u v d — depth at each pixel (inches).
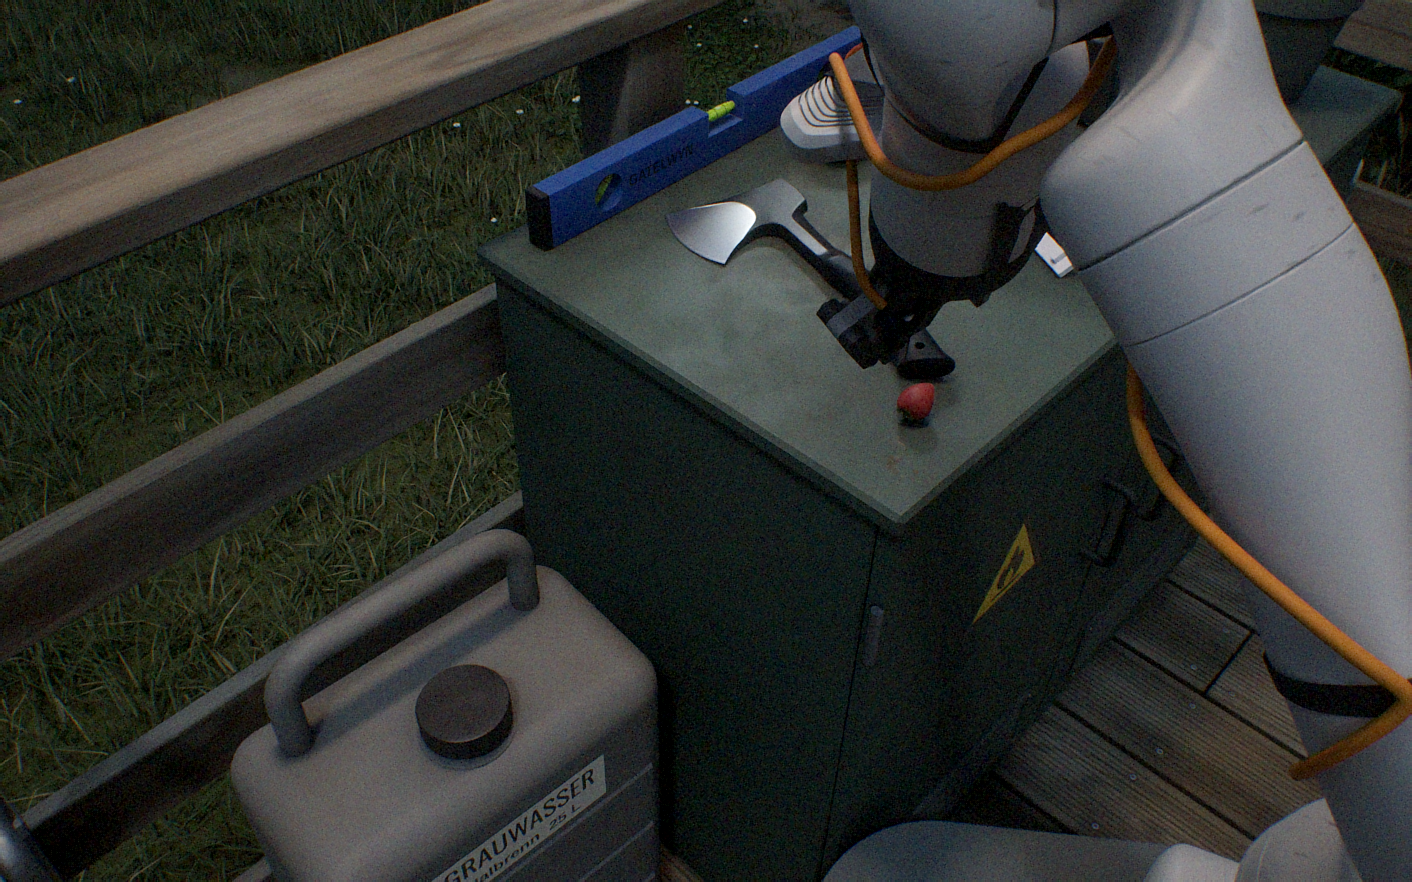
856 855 42.19
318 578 90.84
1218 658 63.08
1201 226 12.29
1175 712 60.58
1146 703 60.97
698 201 41.60
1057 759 58.56
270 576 89.45
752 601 38.63
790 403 33.68
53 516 34.49
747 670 41.18
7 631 34.49
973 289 20.21
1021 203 17.55
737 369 34.79
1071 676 58.24
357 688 38.64
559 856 41.02
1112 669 62.52
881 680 36.89
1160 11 13.13
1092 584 52.30
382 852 34.68
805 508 33.92
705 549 39.19
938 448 32.34
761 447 33.17
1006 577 41.50
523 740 37.30
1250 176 12.26
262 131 32.20
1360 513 12.26
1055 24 13.01
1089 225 13.01
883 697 37.91
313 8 165.61
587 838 41.78
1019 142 14.87
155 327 116.51
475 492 96.40
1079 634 55.58
